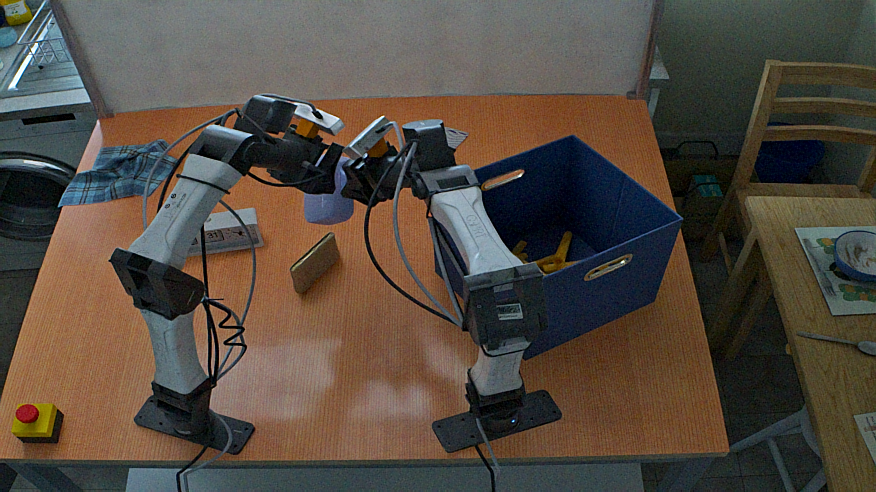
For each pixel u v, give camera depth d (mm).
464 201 1194
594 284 1453
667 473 1691
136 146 1936
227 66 1895
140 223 1795
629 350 1591
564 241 1688
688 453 1474
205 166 1164
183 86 1950
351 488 2156
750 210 2011
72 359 1602
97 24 1742
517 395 1406
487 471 2177
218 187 1175
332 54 1878
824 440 1656
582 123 1945
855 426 1672
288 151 1281
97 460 1484
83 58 1826
